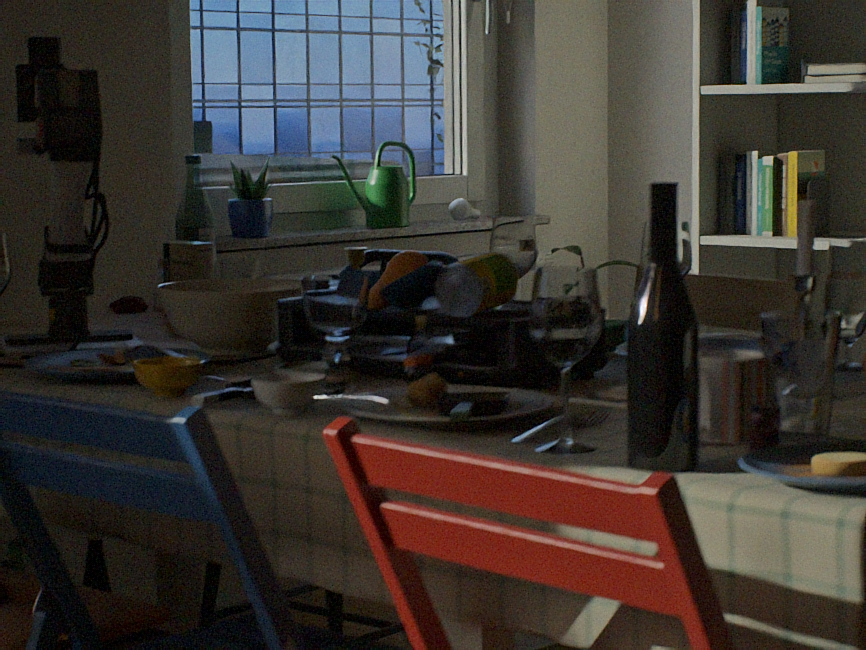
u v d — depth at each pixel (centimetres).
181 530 238.0
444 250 480.5
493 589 202.8
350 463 184.1
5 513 264.2
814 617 176.1
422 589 192.0
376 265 448.7
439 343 267.0
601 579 166.1
